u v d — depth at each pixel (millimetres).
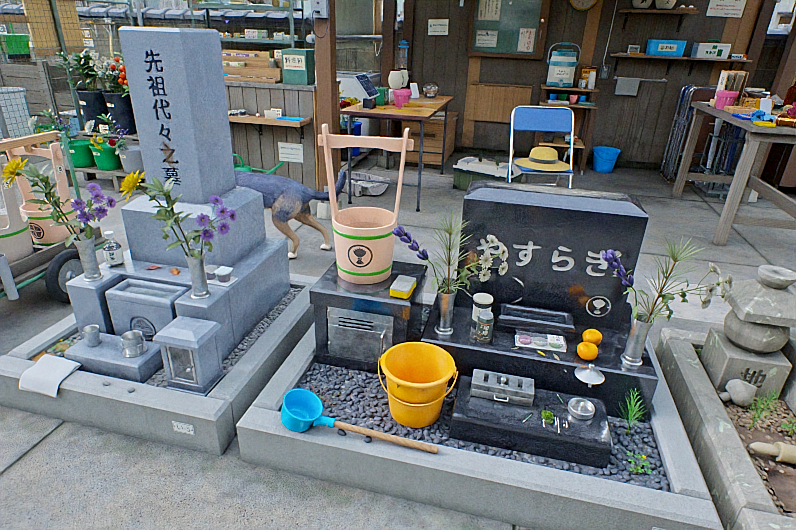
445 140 4717
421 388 1448
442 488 1417
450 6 5076
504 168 4179
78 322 1875
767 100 3365
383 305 1663
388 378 1516
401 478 1440
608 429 1452
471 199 1720
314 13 3020
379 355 1769
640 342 1567
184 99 1724
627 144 5207
